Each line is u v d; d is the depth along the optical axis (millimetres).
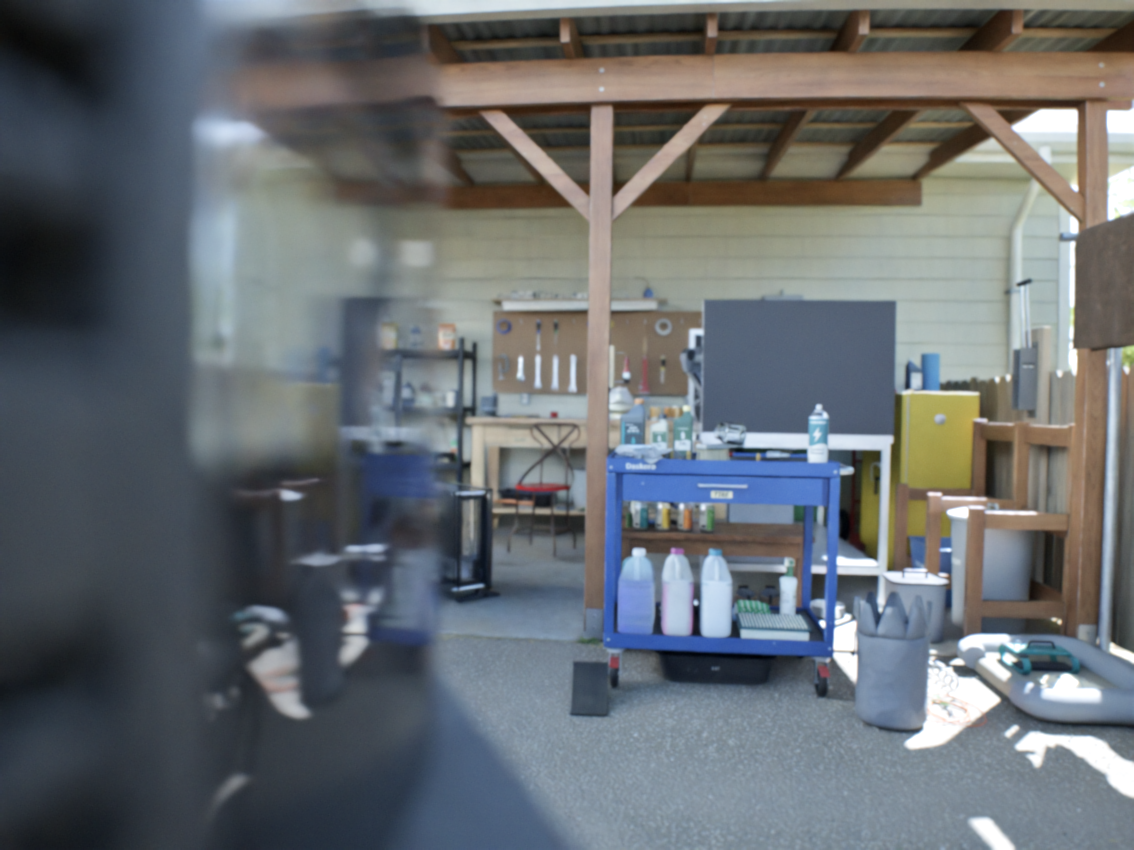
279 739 224
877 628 2625
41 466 136
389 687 324
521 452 6485
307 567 243
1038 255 5958
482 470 5880
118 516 160
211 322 187
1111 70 3070
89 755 152
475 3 3028
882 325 3895
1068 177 5893
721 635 2819
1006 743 2329
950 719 2526
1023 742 2332
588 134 5381
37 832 166
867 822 1885
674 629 2839
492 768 424
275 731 221
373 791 304
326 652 258
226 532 636
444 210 6527
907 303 6096
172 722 172
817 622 2988
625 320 6303
